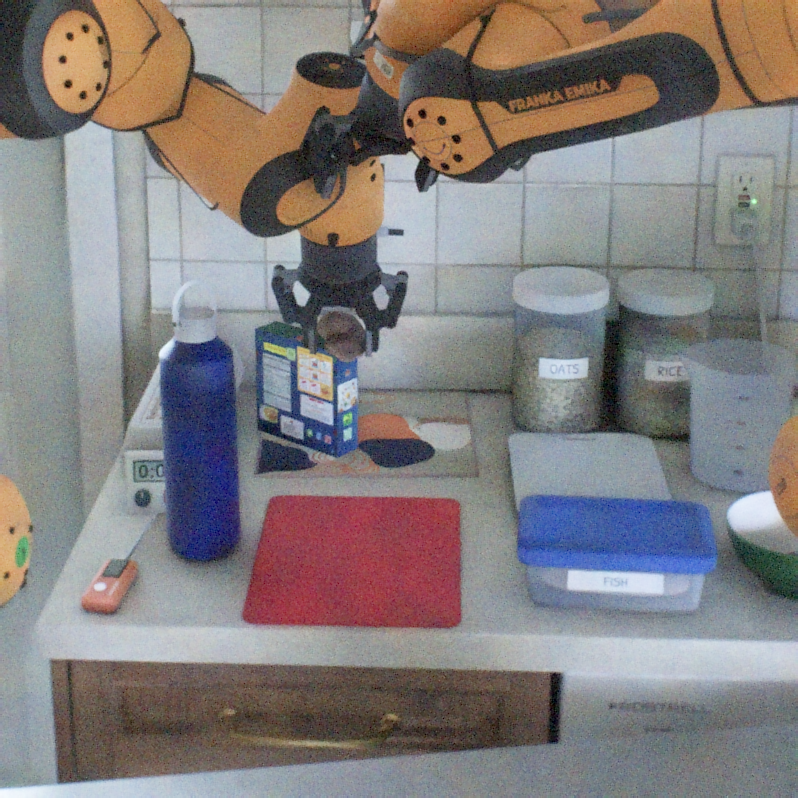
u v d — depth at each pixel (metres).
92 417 2.202
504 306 2.141
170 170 1.547
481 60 1.159
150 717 1.663
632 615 1.617
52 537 2.381
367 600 1.639
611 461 1.913
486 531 1.785
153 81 1.283
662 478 1.871
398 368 2.158
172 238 2.134
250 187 1.457
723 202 2.085
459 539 1.763
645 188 2.089
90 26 1.124
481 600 1.644
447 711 1.649
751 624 1.602
